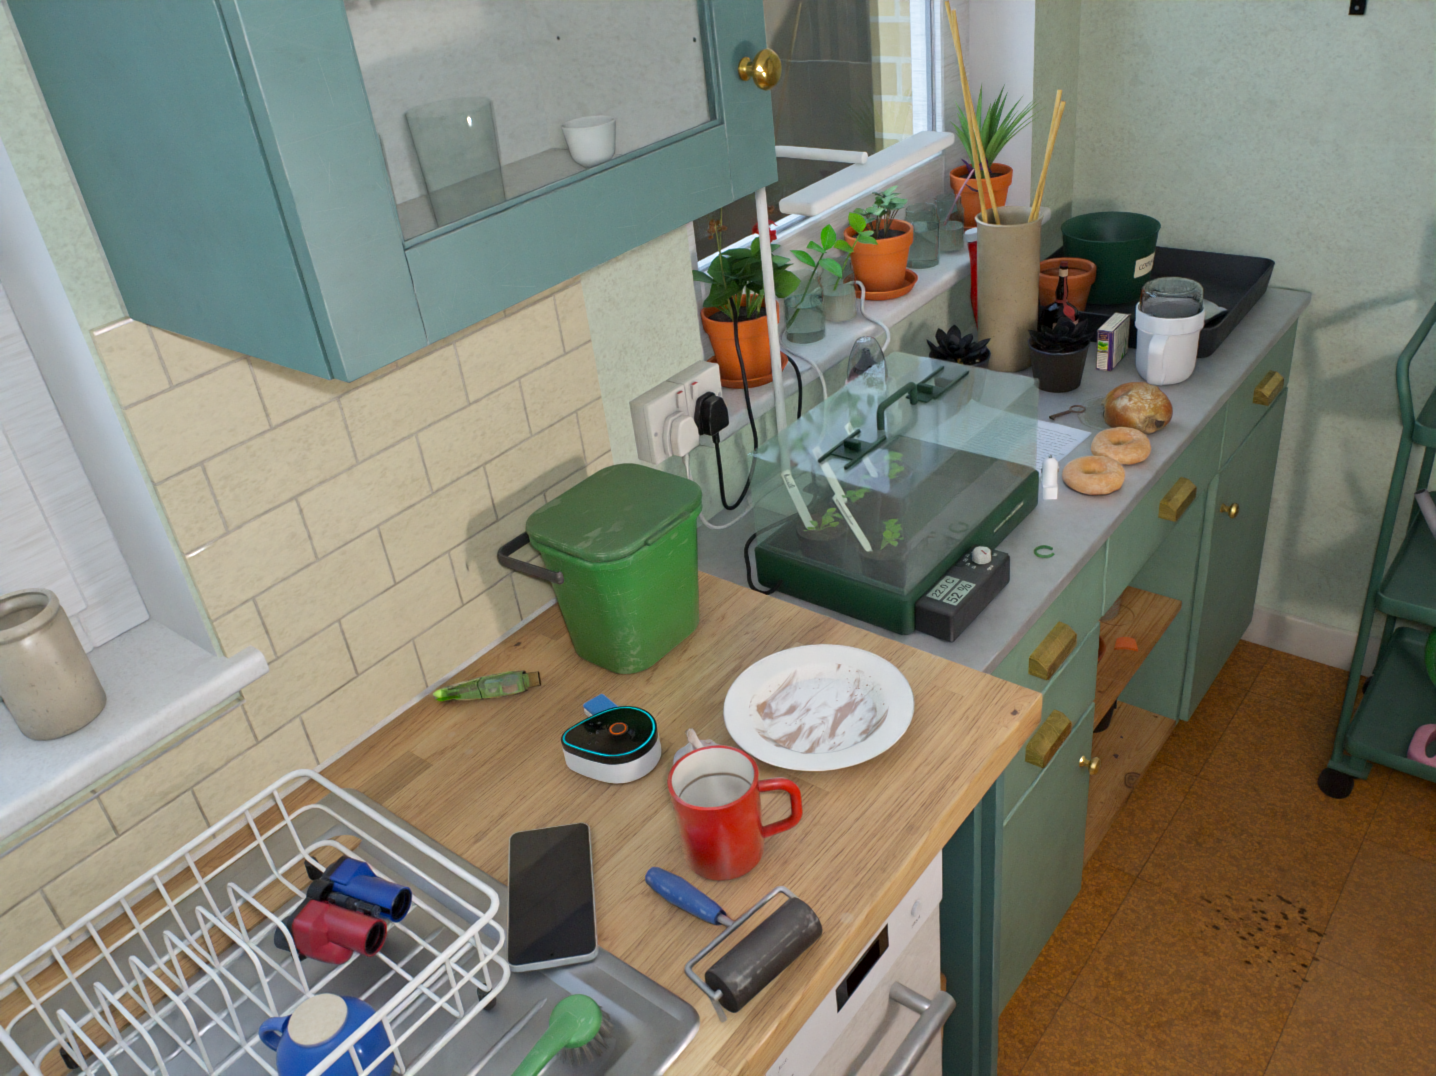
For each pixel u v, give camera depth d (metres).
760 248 1.565
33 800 0.988
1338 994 1.869
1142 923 2.027
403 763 1.240
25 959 0.921
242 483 1.091
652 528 1.245
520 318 1.308
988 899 1.410
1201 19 2.106
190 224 0.821
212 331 0.879
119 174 0.854
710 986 0.936
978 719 1.201
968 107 1.783
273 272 0.779
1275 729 2.392
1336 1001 1.859
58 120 0.876
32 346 1.043
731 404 1.674
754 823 1.036
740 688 1.256
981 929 1.446
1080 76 2.292
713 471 1.681
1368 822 2.160
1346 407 2.270
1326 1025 1.826
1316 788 2.245
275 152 0.712
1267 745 2.356
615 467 1.373
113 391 0.983
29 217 0.908
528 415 1.356
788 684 1.272
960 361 1.902
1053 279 2.084
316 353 0.794
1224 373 1.918
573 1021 0.907
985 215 1.897
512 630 1.423
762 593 1.436
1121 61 2.229
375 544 1.230
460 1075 0.920
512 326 1.302
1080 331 1.896
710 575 1.483
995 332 1.976
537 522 1.282
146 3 0.721
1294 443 2.370
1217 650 2.355
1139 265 2.163
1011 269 1.909
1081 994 1.922
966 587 1.406
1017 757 1.560
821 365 1.778
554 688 1.321
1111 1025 1.868
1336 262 2.157
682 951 0.994
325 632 1.208
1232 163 2.190
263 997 1.005
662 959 0.989
